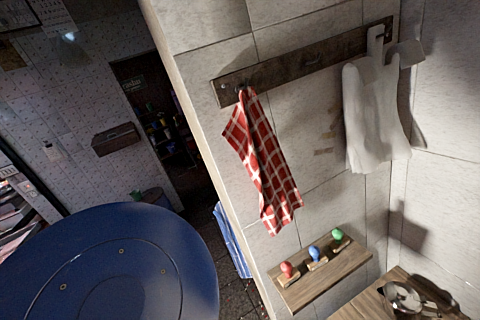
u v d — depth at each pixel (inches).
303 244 27.00
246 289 69.17
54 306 8.88
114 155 96.54
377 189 29.55
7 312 8.46
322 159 23.33
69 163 90.67
